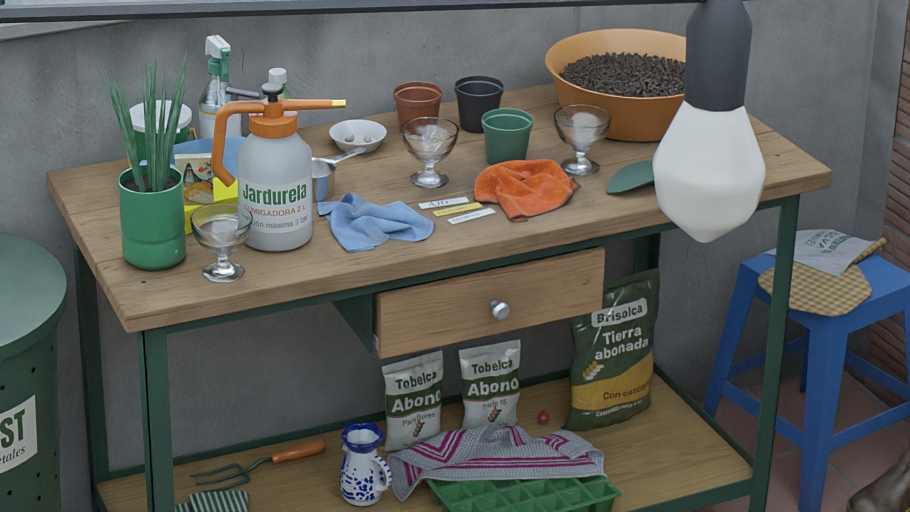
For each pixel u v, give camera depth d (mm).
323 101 3014
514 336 3882
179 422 3698
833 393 3618
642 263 3859
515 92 3625
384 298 3061
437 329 3116
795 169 3243
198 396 3690
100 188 3315
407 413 3644
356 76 3550
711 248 3966
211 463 3673
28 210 3437
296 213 3035
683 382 4073
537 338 3902
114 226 3173
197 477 3630
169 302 2921
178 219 2996
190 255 3064
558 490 3496
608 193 3197
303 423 3793
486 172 3205
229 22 3429
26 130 3380
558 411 3779
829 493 3738
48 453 3169
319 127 3516
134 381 3633
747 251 4001
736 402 3841
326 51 3512
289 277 2978
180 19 3396
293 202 3025
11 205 3423
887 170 3925
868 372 3901
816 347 3611
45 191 3434
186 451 3727
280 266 3014
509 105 3568
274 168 2996
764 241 4007
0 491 3087
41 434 3130
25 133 3382
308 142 3456
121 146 3449
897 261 3928
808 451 3655
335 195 3244
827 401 3615
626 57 3583
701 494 3459
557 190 3174
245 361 3697
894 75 3856
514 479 3484
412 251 3039
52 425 3172
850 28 3879
